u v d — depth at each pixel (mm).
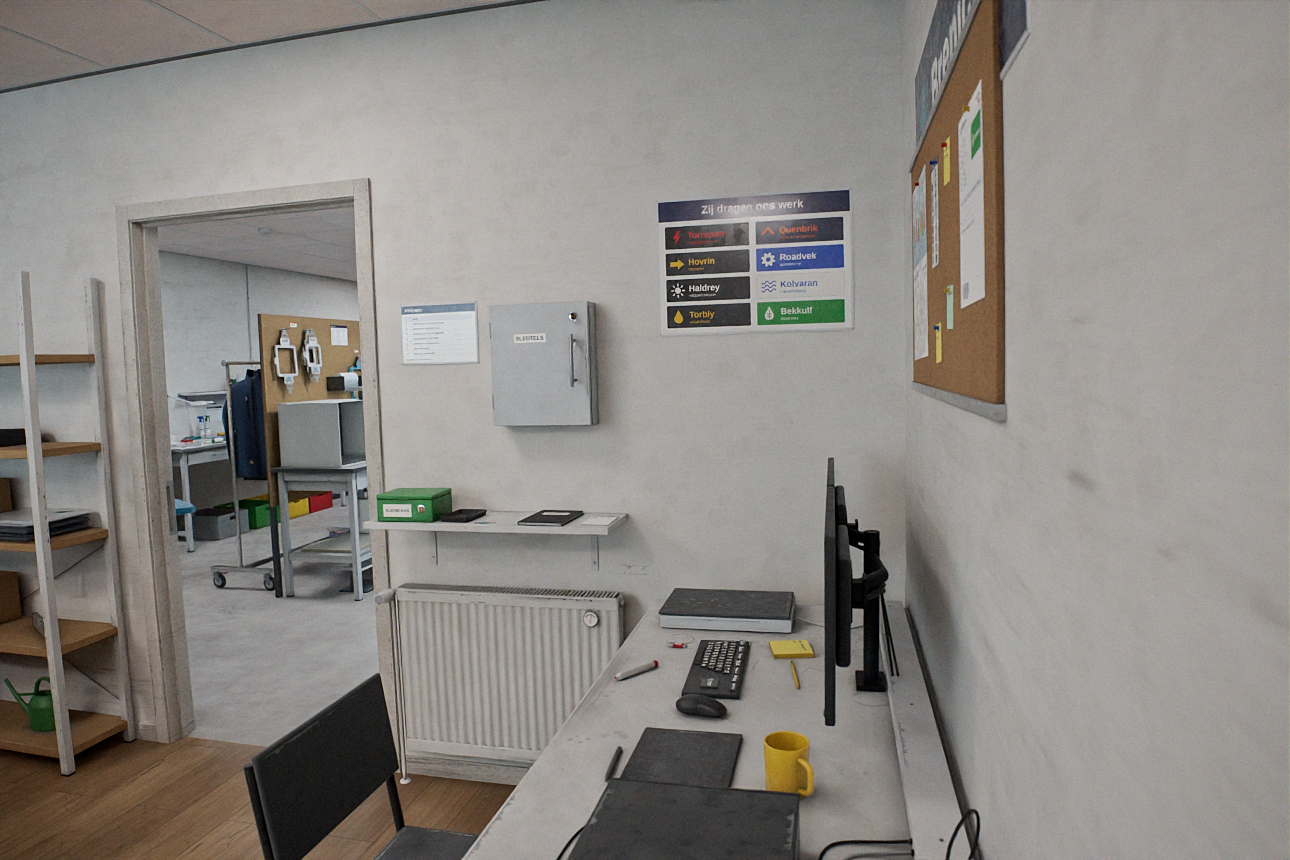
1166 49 506
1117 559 620
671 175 2583
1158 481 539
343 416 5789
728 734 1612
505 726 2766
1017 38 901
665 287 2613
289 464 5286
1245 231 414
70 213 3137
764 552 2614
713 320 2587
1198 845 467
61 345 3199
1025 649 925
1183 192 490
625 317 2655
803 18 2451
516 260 2724
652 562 2702
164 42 2796
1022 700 937
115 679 3275
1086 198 685
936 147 1562
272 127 2896
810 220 2494
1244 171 413
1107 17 613
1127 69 576
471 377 2795
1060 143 758
